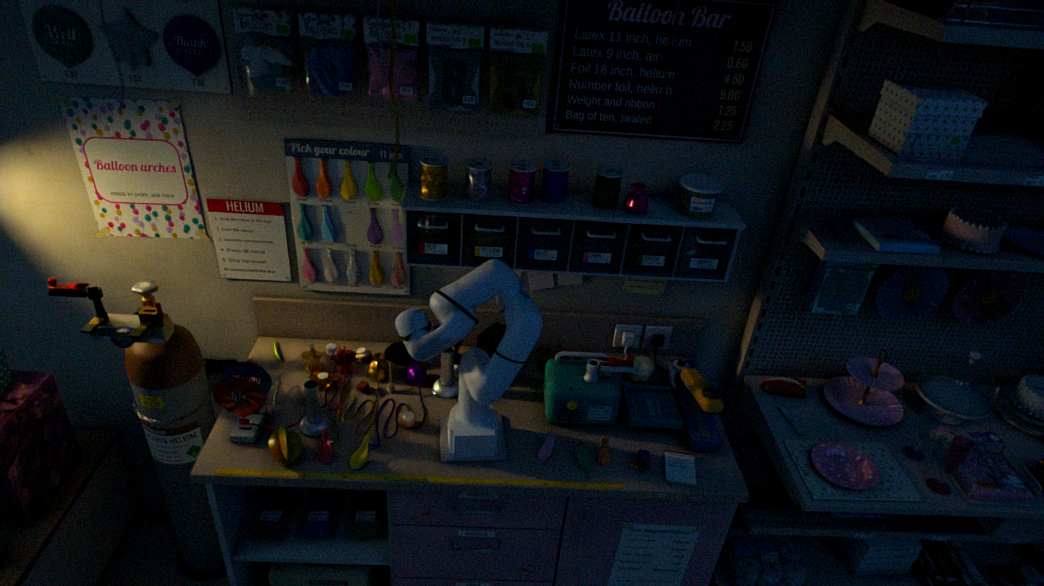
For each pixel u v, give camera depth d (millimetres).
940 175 1506
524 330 1556
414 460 1795
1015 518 1861
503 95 1719
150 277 2086
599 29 1710
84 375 2286
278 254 2047
